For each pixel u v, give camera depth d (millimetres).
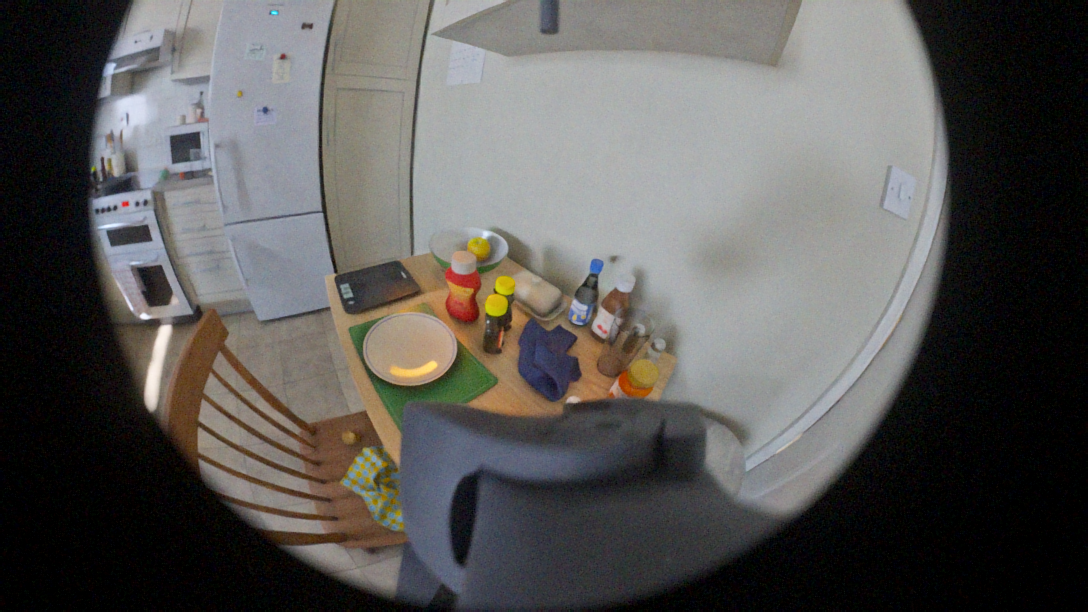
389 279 617
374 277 608
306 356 824
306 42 768
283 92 772
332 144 1111
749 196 373
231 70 539
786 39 194
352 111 1146
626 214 587
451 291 537
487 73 915
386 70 1198
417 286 618
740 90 360
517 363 452
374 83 1177
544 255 797
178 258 467
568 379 398
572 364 436
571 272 724
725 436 277
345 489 197
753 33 234
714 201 431
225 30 439
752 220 370
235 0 412
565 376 403
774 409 250
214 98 511
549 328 566
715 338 416
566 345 501
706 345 431
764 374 303
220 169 612
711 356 417
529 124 788
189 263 529
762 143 343
